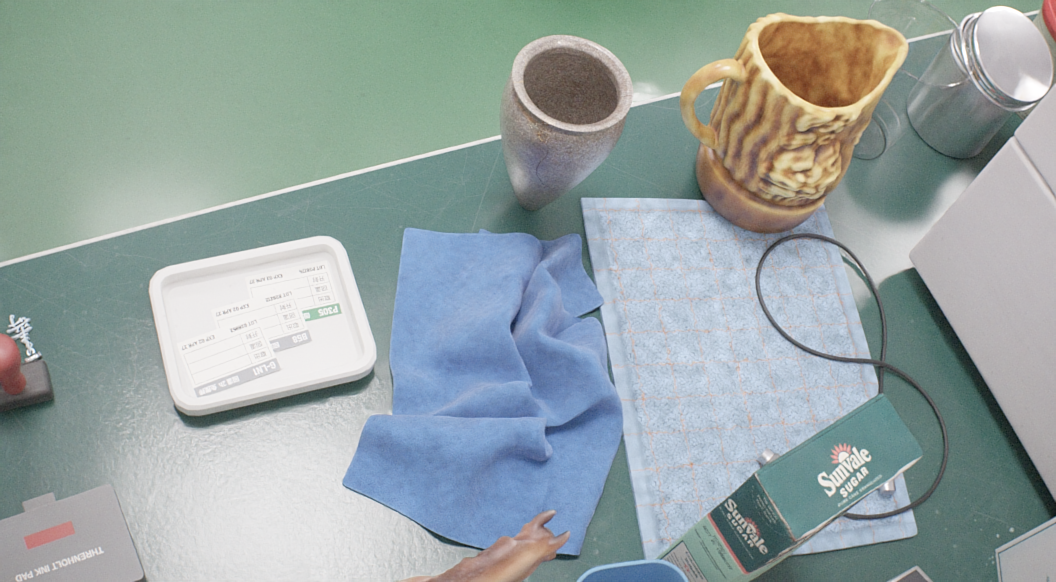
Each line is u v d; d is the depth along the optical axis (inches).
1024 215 25.55
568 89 27.18
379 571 22.49
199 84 65.05
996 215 26.47
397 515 23.34
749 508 18.62
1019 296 26.30
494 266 26.87
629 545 24.12
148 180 60.27
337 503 23.18
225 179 61.55
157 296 24.19
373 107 67.03
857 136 28.24
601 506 24.55
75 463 22.15
